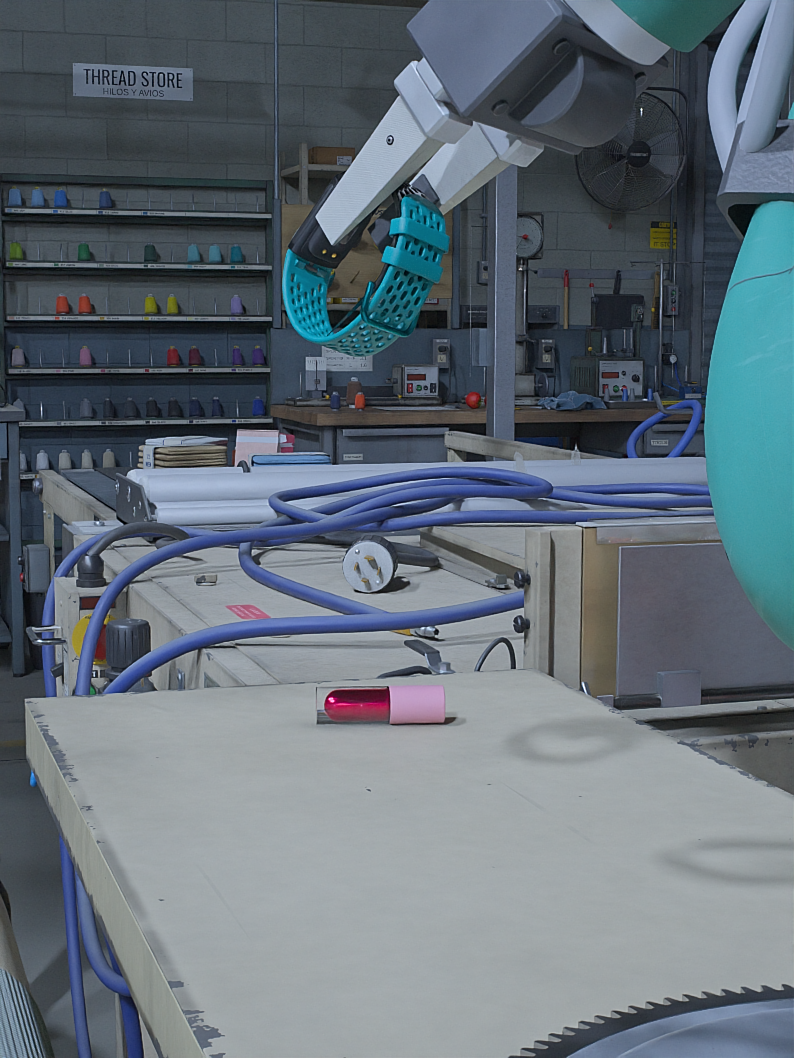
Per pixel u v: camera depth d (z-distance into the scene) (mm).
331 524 2083
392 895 700
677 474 2644
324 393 6680
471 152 634
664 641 1194
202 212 8608
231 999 591
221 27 8718
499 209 4568
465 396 6919
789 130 366
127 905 693
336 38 8904
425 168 647
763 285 342
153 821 804
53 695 2182
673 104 9486
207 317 8671
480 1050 550
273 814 817
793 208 359
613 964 625
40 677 5960
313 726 997
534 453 3923
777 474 322
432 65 581
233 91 8773
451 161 640
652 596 1187
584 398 6468
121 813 817
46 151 8525
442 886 712
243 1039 558
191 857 750
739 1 564
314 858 749
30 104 8477
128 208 8554
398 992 598
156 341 8794
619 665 1186
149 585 1925
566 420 6439
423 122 590
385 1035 561
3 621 6209
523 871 732
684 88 9519
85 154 8584
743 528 330
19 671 5953
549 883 716
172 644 1549
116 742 957
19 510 5893
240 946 642
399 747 948
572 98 569
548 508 2442
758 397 325
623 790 861
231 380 8934
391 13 8977
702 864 742
